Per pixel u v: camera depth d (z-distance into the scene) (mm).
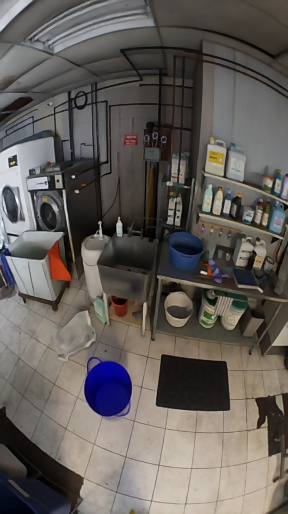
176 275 1490
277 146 1088
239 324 1879
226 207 1477
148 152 2343
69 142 2979
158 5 498
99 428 1237
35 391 1386
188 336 1830
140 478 899
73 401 1402
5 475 326
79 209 2517
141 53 1269
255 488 534
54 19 498
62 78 1712
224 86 1027
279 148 1087
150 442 1158
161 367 1739
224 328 1857
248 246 1468
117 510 647
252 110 1036
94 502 682
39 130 2931
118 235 2013
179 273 1510
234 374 1580
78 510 583
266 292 1302
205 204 1529
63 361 1721
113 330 2097
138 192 3187
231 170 1271
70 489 733
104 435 1191
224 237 1768
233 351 1806
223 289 1375
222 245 1820
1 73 769
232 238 1741
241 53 758
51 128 2875
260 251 1451
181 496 731
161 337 2033
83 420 1274
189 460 990
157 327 1918
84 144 2847
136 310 2123
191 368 1703
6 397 1215
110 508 657
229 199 1436
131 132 2660
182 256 1404
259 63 727
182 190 2940
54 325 2075
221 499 602
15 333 1873
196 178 1569
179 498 718
